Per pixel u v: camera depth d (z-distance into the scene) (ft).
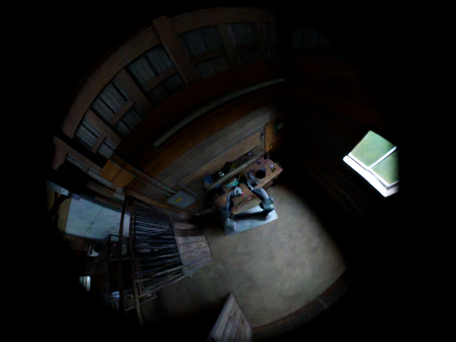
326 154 3.783
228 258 5.905
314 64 1.623
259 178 6.215
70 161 1.469
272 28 1.459
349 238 2.512
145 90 2.093
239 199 5.963
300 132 5.035
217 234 7.505
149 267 6.679
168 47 1.269
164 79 2.157
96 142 1.993
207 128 3.779
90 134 1.731
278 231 5.820
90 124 1.565
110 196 3.574
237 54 2.347
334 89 1.631
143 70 1.650
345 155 2.535
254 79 2.891
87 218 2.749
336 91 1.607
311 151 4.902
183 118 1.659
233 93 1.586
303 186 6.787
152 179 3.961
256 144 5.906
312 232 4.478
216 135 4.211
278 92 3.710
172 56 1.522
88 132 1.639
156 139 1.648
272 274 3.977
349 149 2.215
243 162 5.663
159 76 2.004
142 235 2.963
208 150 4.594
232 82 2.759
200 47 1.820
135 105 2.297
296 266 3.615
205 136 4.000
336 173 3.458
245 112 3.956
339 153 2.873
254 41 1.964
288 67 2.704
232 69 2.374
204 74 2.663
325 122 2.941
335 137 2.768
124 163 2.847
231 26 1.398
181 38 1.391
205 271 5.607
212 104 1.601
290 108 4.603
